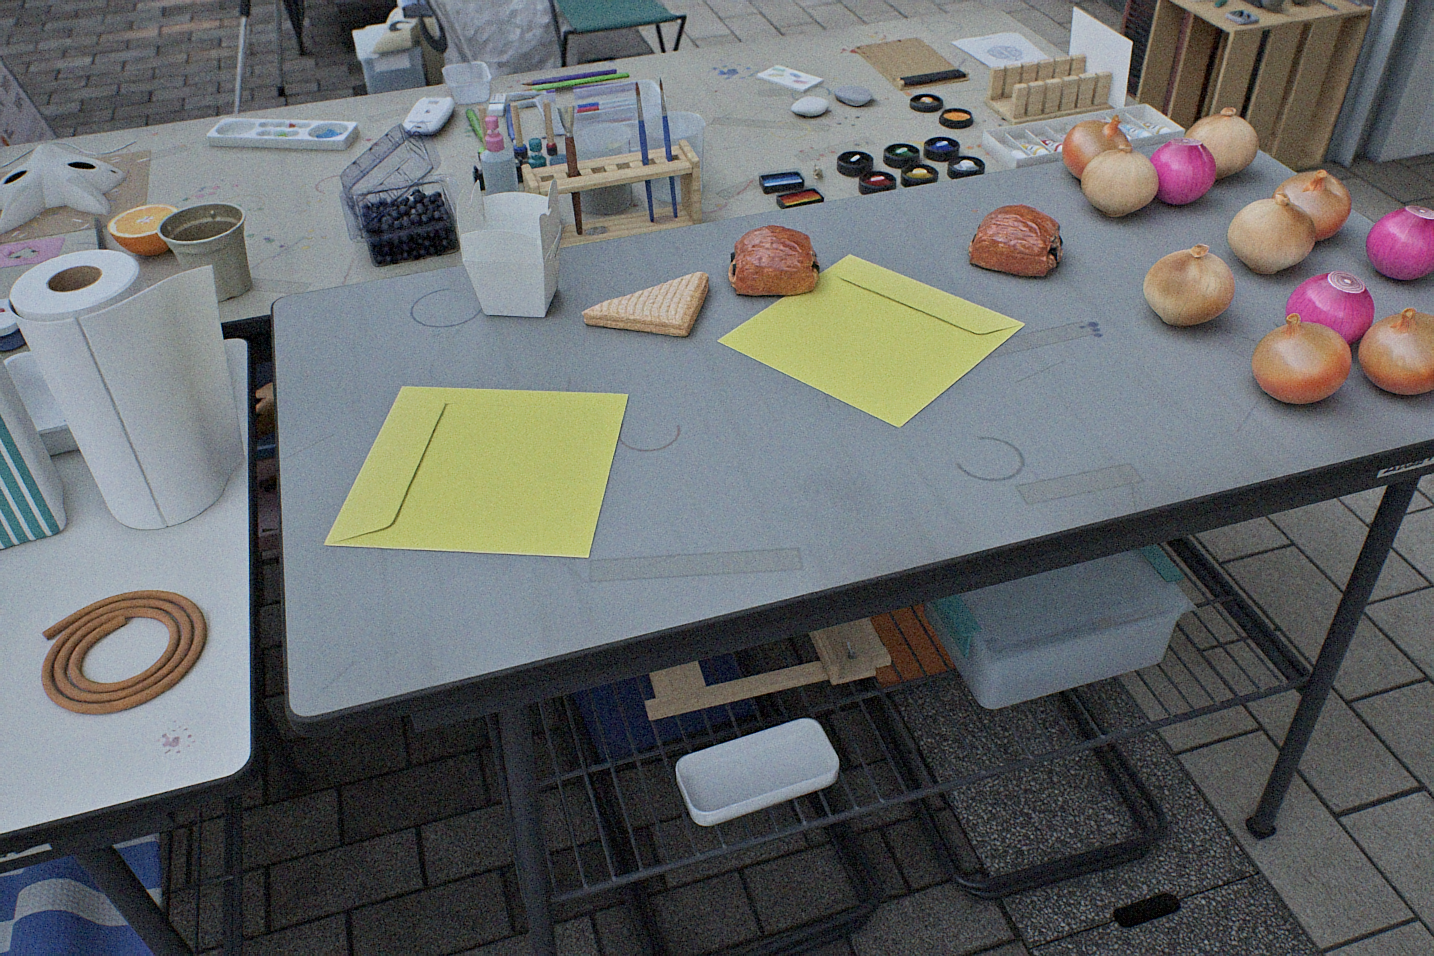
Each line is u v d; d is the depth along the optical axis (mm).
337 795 1654
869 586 916
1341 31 2857
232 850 1279
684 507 986
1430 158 3045
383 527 970
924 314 1197
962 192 1400
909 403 1084
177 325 974
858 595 919
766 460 1030
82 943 1116
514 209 1214
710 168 1557
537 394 1111
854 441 1046
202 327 1001
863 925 1473
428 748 1709
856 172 1520
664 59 1854
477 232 1147
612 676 938
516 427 1072
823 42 1890
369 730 1737
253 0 4259
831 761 1305
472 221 1191
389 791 1655
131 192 1550
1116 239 1305
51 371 933
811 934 1432
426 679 851
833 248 1308
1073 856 1500
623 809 1276
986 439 1043
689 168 1367
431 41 3294
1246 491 986
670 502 991
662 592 911
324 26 4032
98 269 942
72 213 1509
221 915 1517
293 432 1080
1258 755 1659
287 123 1677
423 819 1618
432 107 1683
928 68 1788
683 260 1297
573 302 1237
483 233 1147
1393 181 2955
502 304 1206
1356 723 1696
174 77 3716
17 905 1134
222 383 1050
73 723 880
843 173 1528
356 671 859
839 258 1291
